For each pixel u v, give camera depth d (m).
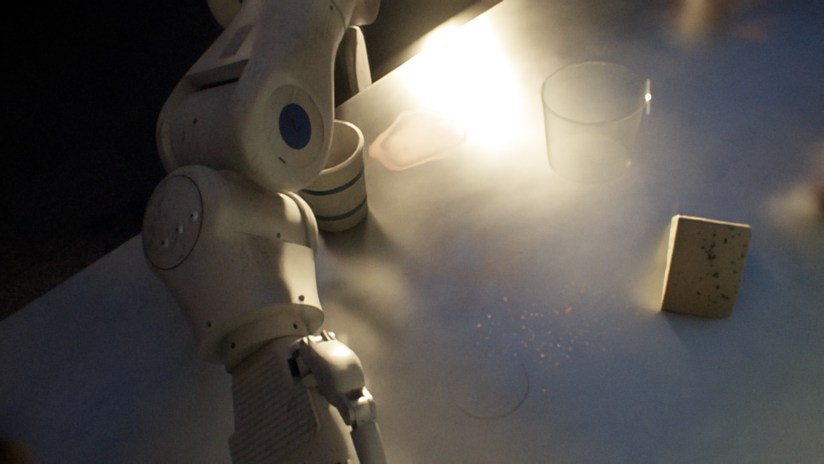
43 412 0.525
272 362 0.401
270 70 0.437
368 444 0.330
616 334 0.513
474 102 0.729
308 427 0.377
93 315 0.587
